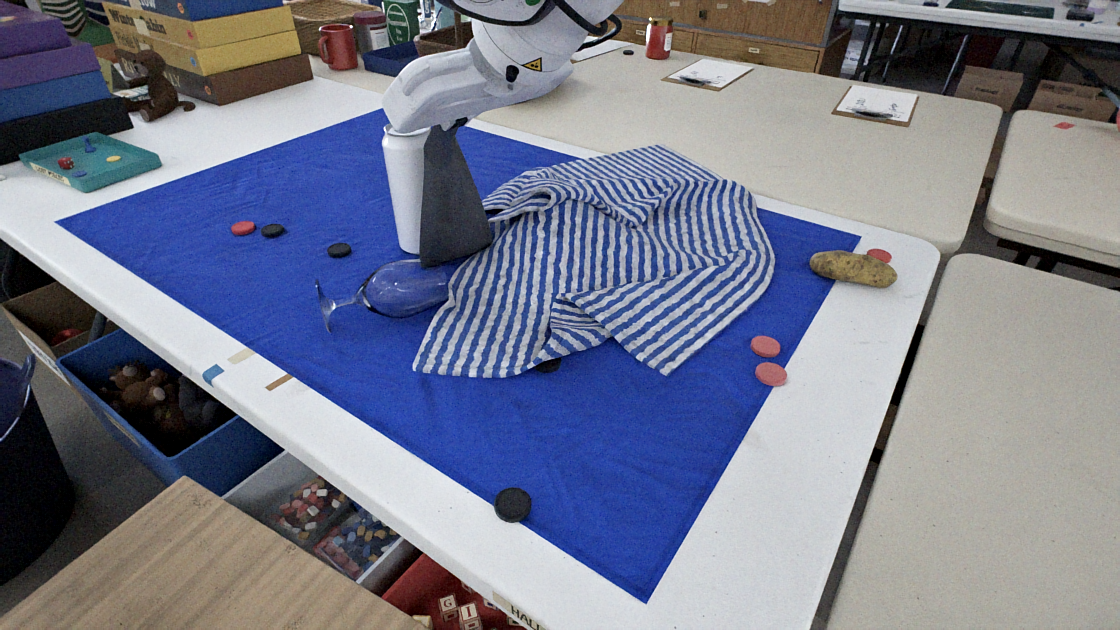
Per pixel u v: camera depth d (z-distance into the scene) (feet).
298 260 2.592
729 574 1.467
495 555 1.502
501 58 1.644
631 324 2.175
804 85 4.720
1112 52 12.006
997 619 1.385
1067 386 2.008
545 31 1.539
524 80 1.708
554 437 1.806
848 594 1.431
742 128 3.942
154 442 4.880
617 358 2.096
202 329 2.215
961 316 2.315
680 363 2.057
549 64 1.654
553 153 3.566
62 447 4.852
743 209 2.882
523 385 1.984
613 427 1.840
